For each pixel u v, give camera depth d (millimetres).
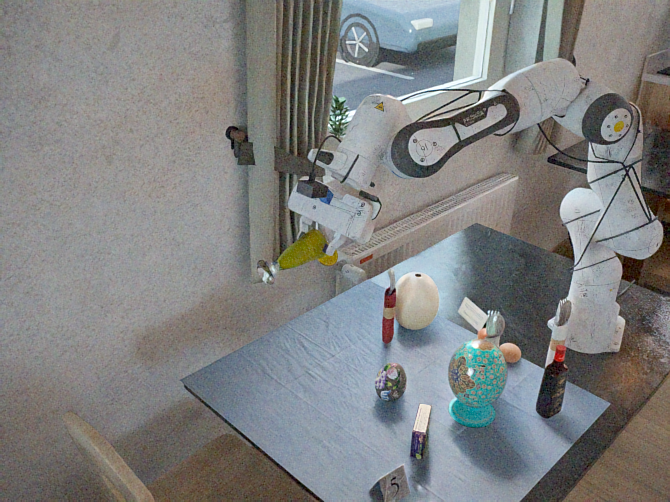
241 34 1656
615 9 3105
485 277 1974
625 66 3420
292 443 1377
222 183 1782
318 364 1606
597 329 1634
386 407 1476
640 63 3549
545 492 1272
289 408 1469
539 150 2837
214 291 1901
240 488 1641
